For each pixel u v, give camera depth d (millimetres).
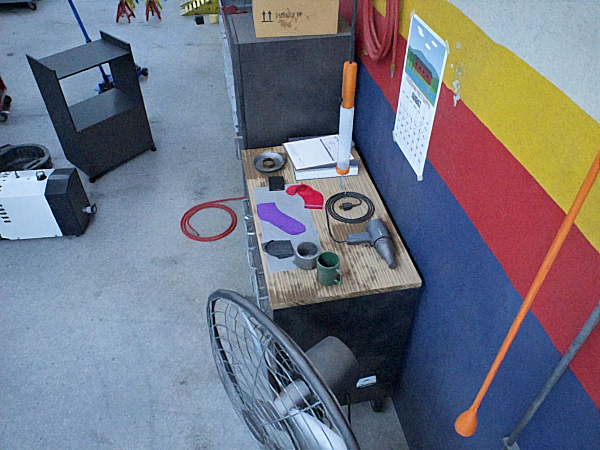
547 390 1146
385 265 1852
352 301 1798
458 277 1587
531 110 1111
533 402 1204
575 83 966
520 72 1132
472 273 1489
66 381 2609
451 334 1698
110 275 3165
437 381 1881
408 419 2299
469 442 1669
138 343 2785
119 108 3822
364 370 2156
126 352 2741
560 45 993
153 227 3503
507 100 1196
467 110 1391
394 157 2024
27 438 2384
